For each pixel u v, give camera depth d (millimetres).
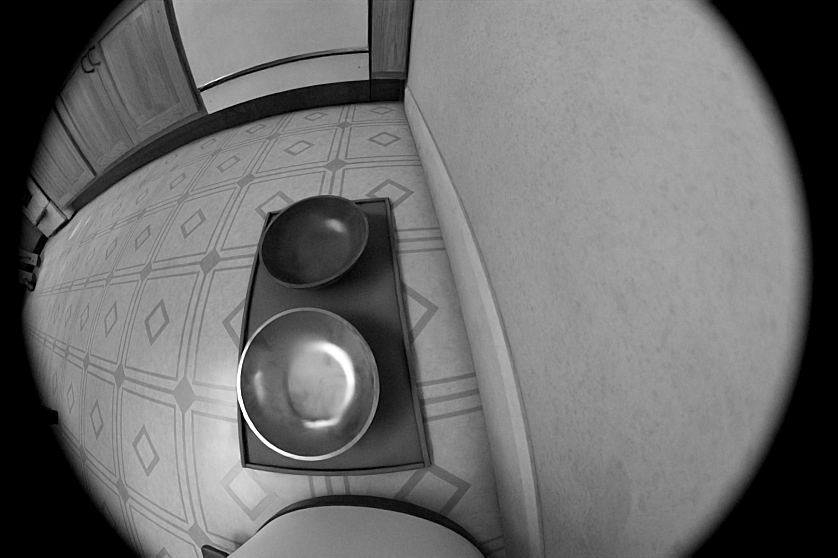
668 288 52
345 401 212
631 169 62
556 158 108
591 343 95
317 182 403
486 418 214
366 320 269
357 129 535
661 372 51
